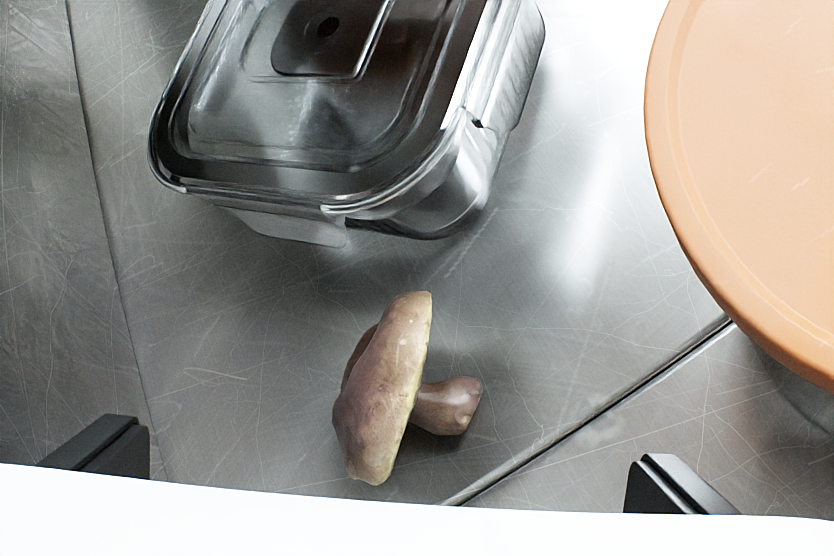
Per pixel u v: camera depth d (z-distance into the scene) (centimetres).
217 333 30.1
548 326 24.1
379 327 22.0
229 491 6.5
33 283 28.1
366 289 27.7
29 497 5.8
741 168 14.1
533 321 24.4
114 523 5.6
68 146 36.6
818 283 12.7
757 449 19.9
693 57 15.4
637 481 12.8
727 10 15.4
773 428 19.9
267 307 29.4
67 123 37.9
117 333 31.3
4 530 5.2
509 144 27.1
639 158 24.7
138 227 34.6
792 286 12.9
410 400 20.3
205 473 28.0
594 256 24.2
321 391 27.0
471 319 25.4
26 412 23.7
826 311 12.5
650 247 23.4
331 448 26.0
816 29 14.3
